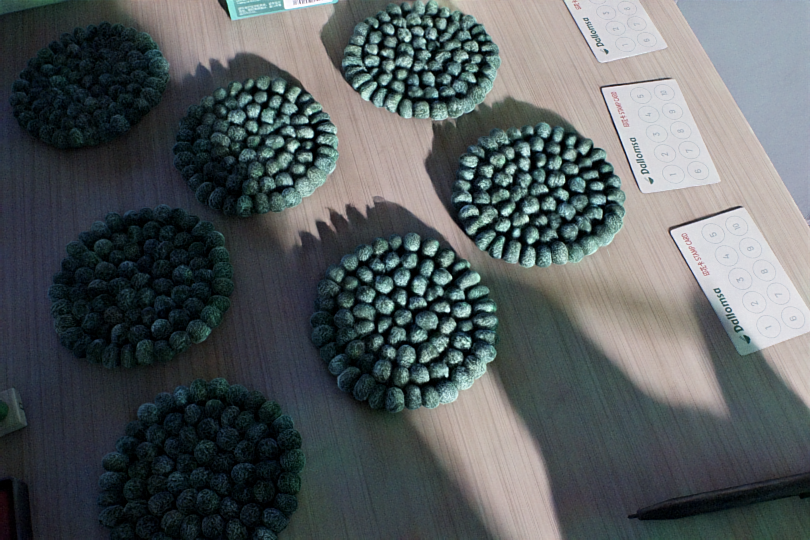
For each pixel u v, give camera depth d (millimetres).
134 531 350
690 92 485
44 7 516
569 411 385
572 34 508
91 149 459
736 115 477
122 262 413
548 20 513
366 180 450
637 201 445
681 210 442
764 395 390
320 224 435
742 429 381
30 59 480
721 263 425
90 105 461
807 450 376
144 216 426
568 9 519
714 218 439
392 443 376
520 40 504
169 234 420
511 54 498
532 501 364
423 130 468
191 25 508
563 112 476
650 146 463
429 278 415
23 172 451
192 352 398
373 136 465
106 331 395
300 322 407
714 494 356
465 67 480
